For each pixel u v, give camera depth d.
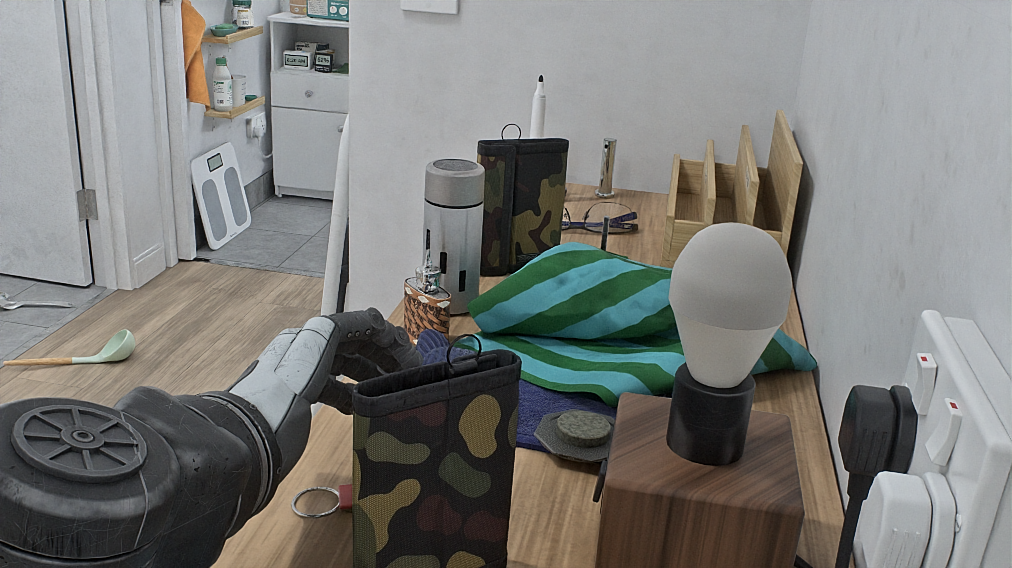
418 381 0.465
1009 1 0.417
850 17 0.830
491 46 1.201
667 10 1.147
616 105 1.200
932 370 0.379
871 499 0.359
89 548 0.309
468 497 0.487
